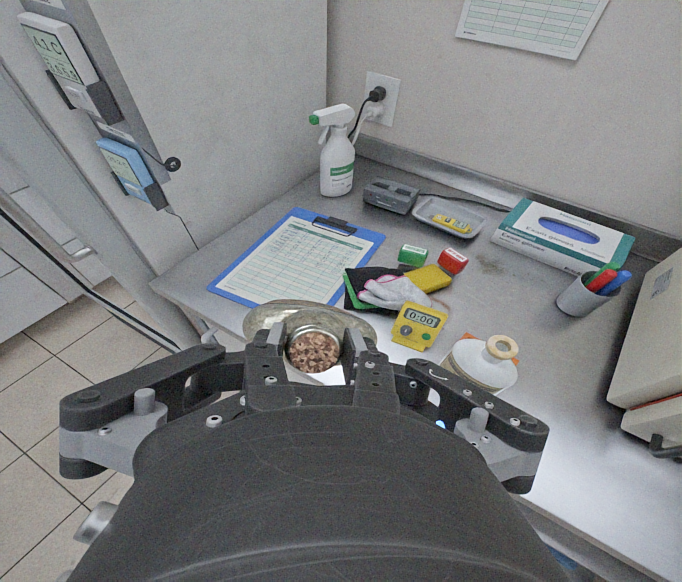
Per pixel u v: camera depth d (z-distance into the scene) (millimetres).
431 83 795
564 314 705
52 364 1487
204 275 728
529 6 613
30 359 1496
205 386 140
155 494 52
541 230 763
